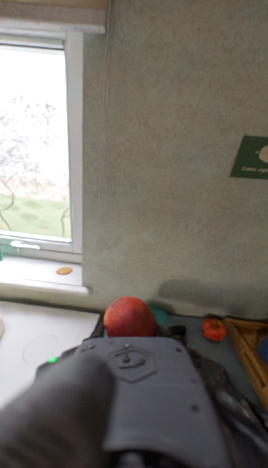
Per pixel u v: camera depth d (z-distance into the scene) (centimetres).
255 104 28.3
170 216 39.4
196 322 51.9
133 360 11.3
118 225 41.7
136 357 11.7
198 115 29.7
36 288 50.8
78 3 23.3
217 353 42.1
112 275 50.1
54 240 66.2
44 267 62.3
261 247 41.5
